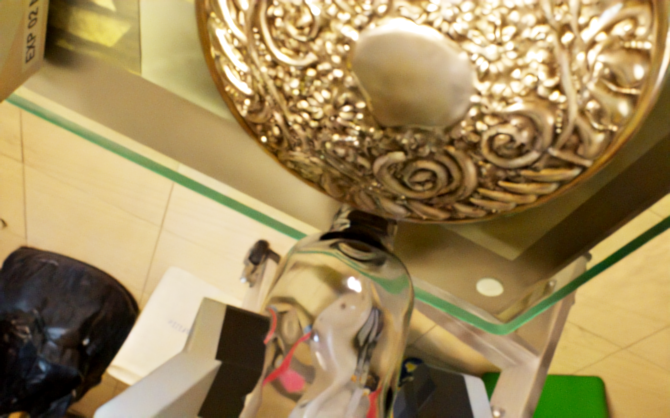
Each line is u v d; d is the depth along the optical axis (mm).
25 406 1873
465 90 88
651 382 1551
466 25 80
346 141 102
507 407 1082
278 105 101
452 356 1713
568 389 1587
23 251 1849
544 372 1087
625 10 76
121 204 1585
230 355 107
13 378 1950
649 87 86
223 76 102
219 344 108
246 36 93
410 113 93
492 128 92
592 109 87
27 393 1929
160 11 166
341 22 85
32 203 1698
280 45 92
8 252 1961
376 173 105
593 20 78
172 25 168
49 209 1698
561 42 80
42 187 1625
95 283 1826
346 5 83
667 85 143
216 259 1662
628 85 84
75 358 1677
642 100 87
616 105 86
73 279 1803
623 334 1434
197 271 1736
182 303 1699
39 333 1668
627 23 78
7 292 1724
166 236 1643
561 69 82
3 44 151
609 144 95
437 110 92
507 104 88
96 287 1821
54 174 1564
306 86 96
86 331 1745
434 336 1660
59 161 1516
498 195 104
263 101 103
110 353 1853
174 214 1555
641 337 1425
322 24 86
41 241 1848
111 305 1855
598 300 1367
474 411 122
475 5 78
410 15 81
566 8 77
